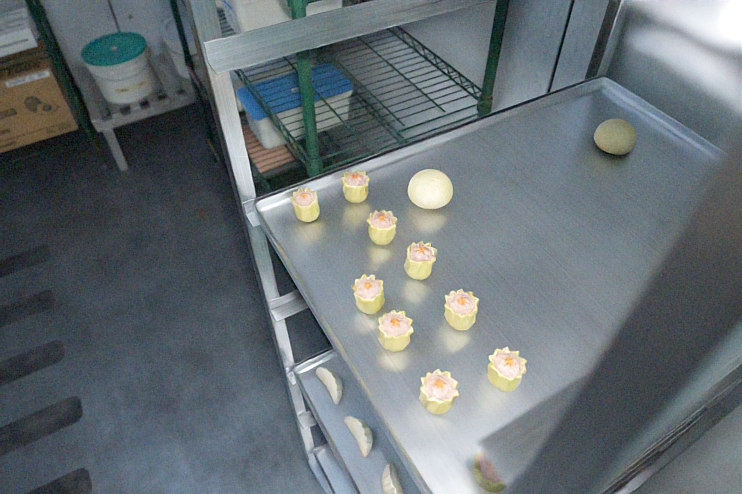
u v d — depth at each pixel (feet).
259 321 6.003
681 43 0.337
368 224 2.181
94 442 5.055
